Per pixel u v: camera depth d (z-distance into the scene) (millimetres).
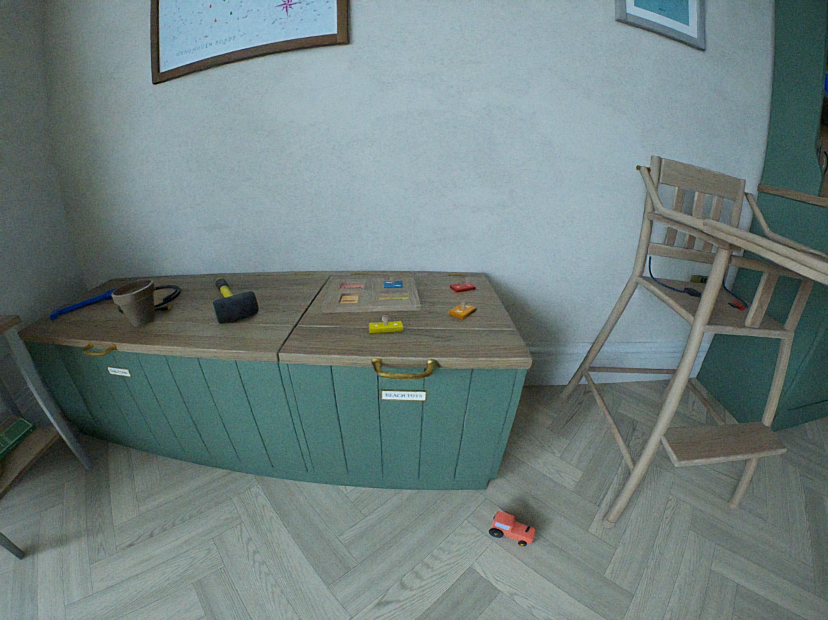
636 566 528
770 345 740
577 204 892
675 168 625
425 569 603
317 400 651
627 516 654
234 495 760
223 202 950
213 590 518
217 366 630
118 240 1019
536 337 1115
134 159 876
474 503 757
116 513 636
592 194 872
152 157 875
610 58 672
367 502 769
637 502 684
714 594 399
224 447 758
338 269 1041
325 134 848
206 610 474
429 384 614
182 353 603
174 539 612
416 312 735
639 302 1023
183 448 786
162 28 661
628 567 531
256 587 543
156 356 633
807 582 303
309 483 818
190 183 920
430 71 752
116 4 599
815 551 352
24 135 683
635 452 841
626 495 608
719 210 633
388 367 601
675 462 494
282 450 739
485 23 673
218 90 782
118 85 746
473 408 637
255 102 803
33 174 769
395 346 605
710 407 754
